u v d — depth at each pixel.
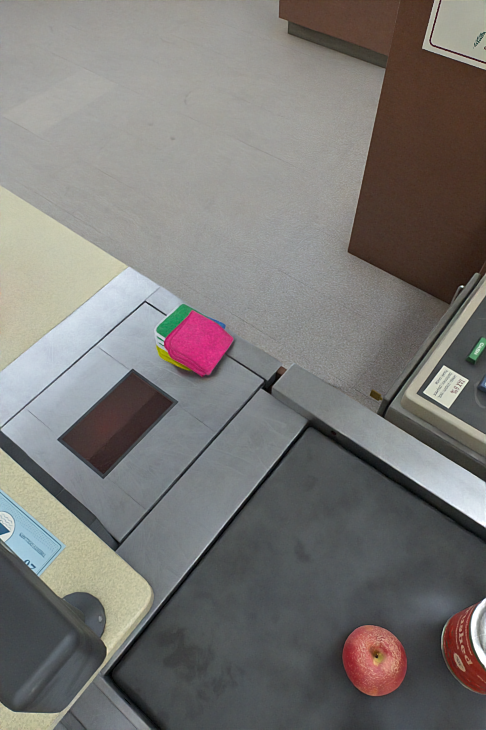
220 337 0.998
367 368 2.000
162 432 0.914
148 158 2.718
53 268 1.129
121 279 1.109
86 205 2.529
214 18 3.521
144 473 0.874
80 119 2.916
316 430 0.913
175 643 0.737
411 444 0.866
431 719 0.684
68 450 0.899
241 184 2.594
